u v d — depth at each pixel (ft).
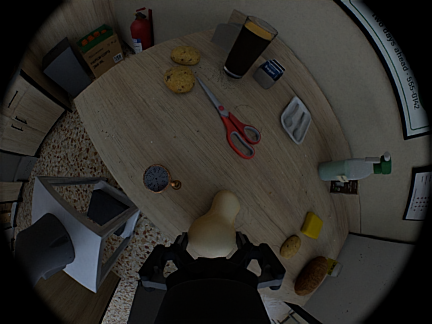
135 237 3.018
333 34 0.382
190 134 0.748
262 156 0.871
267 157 0.883
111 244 2.729
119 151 0.622
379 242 0.656
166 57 0.755
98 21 1.435
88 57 1.953
